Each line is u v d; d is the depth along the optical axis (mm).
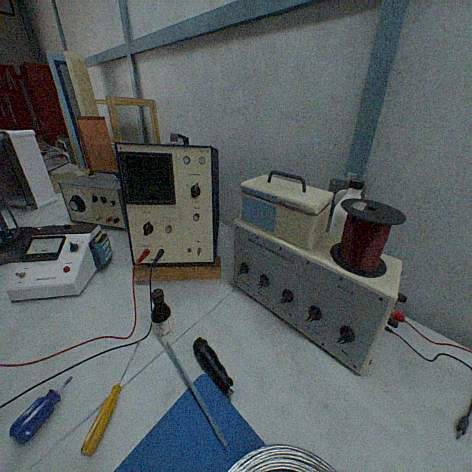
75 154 1442
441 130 401
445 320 484
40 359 377
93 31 1264
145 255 496
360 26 437
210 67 737
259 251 460
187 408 325
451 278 455
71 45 1572
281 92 591
